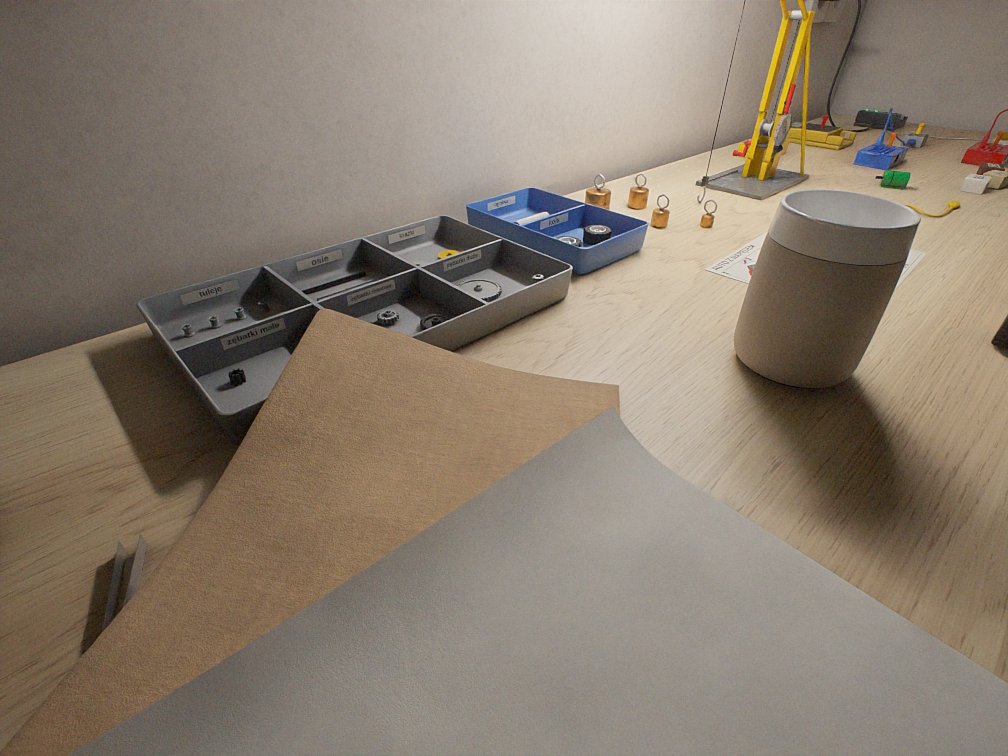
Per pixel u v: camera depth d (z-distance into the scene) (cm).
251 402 33.9
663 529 25.9
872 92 123.4
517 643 21.1
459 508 24.6
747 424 32.9
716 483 28.8
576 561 24.2
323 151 49.2
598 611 22.2
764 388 36.0
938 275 51.1
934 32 111.8
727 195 72.3
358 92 49.1
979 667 20.8
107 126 37.8
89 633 21.8
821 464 30.0
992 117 110.6
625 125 78.2
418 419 31.5
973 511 27.3
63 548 25.2
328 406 30.5
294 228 50.5
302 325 39.9
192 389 35.7
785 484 28.8
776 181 75.8
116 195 39.9
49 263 38.9
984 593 23.5
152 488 28.4
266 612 22.1
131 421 32.9
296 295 41.8
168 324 41.8
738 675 20.5
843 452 30.8
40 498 27.8
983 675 20.5
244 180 45.6
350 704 19.2
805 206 35.2
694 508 27.2
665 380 36.7
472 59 55.8
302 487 27.2
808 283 31.5
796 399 35.0
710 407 34.2
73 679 19.1
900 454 30.7
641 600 22.7
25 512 27.0
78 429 32.3
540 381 35.4
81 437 31.7
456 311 43.3
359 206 54.2
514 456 29.9
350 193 52.9
